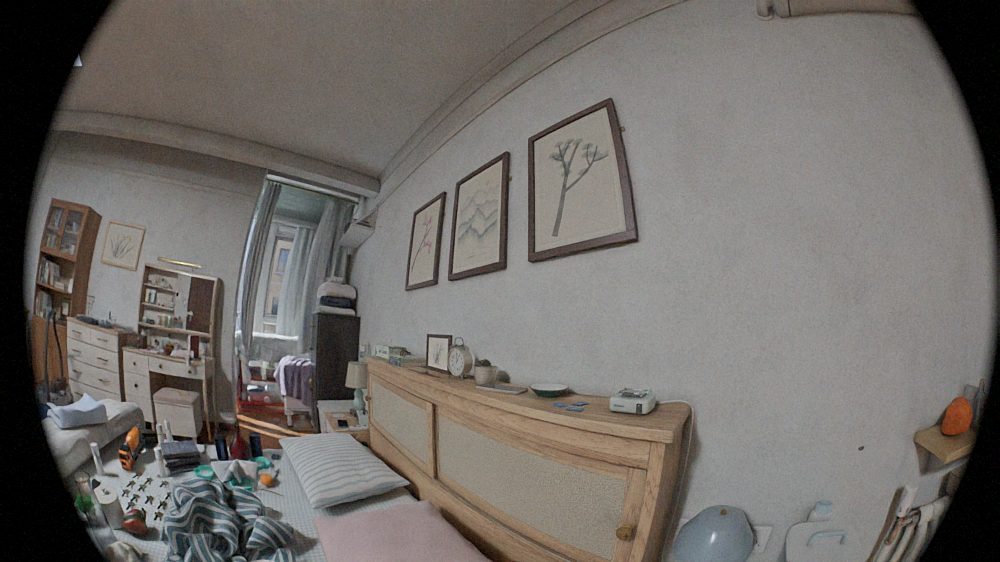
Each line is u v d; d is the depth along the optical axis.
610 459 0.443
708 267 0.540
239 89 0.993
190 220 1.441
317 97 1.360
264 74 0.986
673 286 0.598
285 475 0.730
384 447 1.201
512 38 1.135
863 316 0.244
